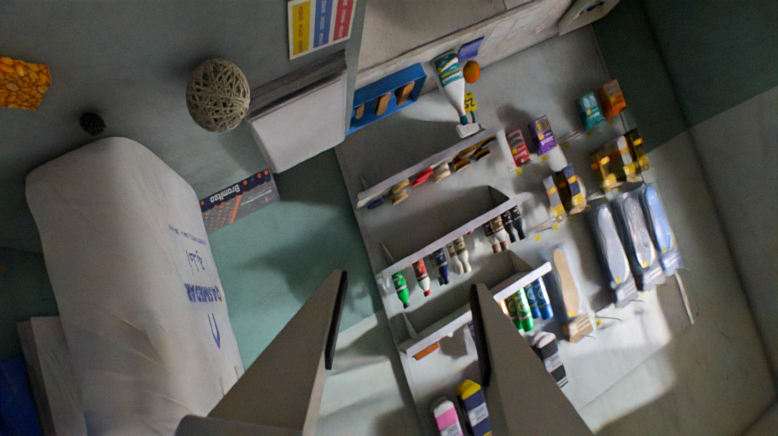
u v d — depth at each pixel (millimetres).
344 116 711
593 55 1965
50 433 491
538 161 1839
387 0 1389
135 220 451
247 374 96
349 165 1683
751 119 1742
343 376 1599
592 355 1772
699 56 1887
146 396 423
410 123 1752
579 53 1952
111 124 443
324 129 695
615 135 1932
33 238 574
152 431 420
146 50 375
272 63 500
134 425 417
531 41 1851
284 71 530
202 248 652
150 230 466
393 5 1391
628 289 1767
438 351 1655
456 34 1427
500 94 1846
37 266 619
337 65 554
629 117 1986
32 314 577
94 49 342
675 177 1993
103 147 446
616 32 2036
